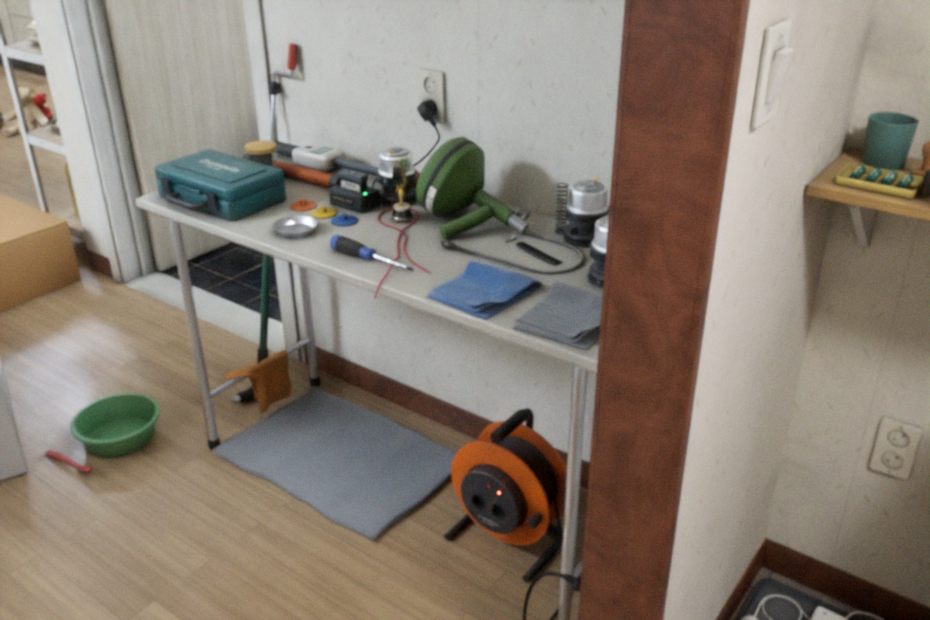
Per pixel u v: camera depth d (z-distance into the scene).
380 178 1.954
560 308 1.525
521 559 1.984
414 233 1.833
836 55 1.290
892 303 1.563
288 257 1.757
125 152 3.083
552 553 1.984
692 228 1.041
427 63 1.989
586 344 1.422
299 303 2.640
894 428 1.642
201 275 3.297
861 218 1.417
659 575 1.294
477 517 1.957
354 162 2.138
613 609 1.384
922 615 1.762
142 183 3.142
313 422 2.445
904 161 1.396
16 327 2.951
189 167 1.978
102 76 2.928
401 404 2.520
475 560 1.982
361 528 2.057
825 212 1.517
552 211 1.938
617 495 1.283
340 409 2.492
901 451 1.651
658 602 1.317
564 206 1.913
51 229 3.116
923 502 1.674
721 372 1.263
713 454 1.356
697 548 1.442
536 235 1.806
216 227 1.872
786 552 1.904
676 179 1.029
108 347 2.830
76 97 2.931
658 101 1.005
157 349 2.817
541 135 1.878
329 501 2.140
